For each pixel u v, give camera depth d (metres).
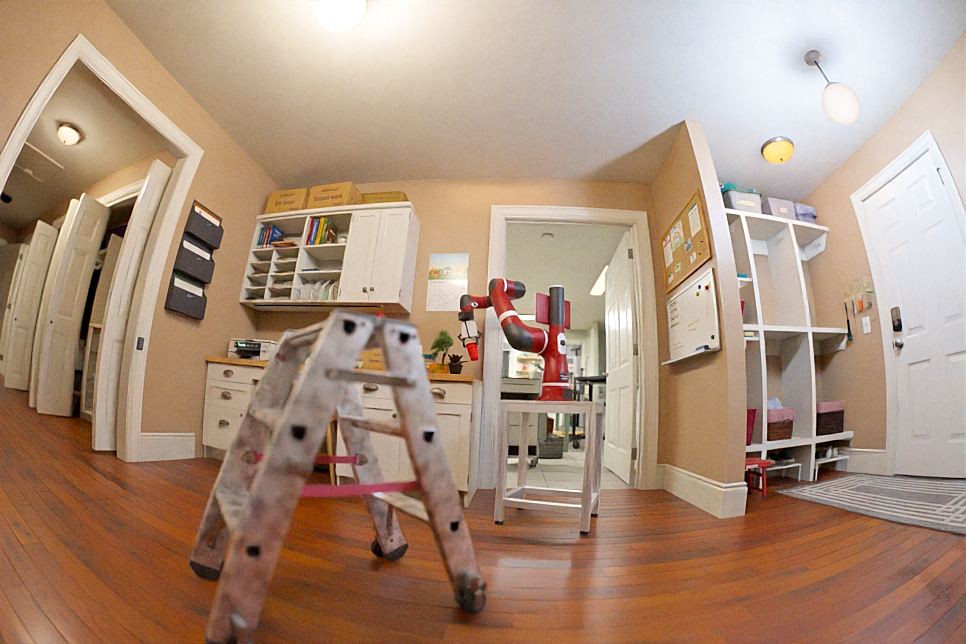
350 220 2.817
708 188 1.904
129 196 2.165
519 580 1.041
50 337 1.688
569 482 2.718
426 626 0.733
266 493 0.571
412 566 1.106
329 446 2.160
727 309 1.744
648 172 2.686
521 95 2.036
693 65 1.569
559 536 1.483
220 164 2.212
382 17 1.445
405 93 2.034
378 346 0.894
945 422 0.976
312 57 1.660
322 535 1.268
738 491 1.519
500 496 1.677
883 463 1.474
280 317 2.881
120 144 1.964
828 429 1.961
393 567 1.078
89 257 2.090
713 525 1.421
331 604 0.767
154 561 0.660
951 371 0.982
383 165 2.821
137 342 1.609
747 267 2.297
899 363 1.471
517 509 1.935
